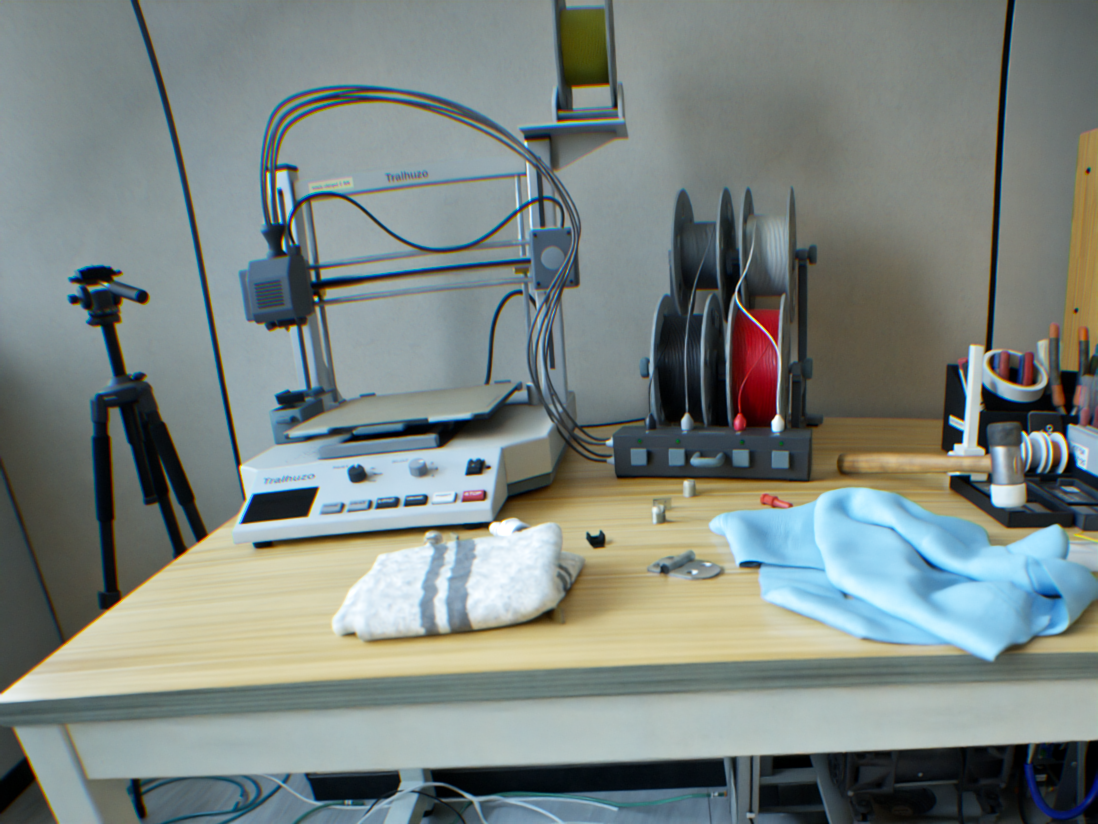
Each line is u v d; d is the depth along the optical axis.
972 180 1.163
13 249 1.480
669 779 1.729
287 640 0.627
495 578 0.624
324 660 0.592
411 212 1.173
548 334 0.973
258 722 0.590
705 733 0.607
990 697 0.598
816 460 1.070
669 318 1.011
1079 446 0.946
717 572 0.704
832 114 1.114
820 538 0.735
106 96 1.354
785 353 1.018
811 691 0.591
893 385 1.344
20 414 1.658
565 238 0.956
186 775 0.613
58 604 1.912
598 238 1.211
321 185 0.945
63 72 1.334
